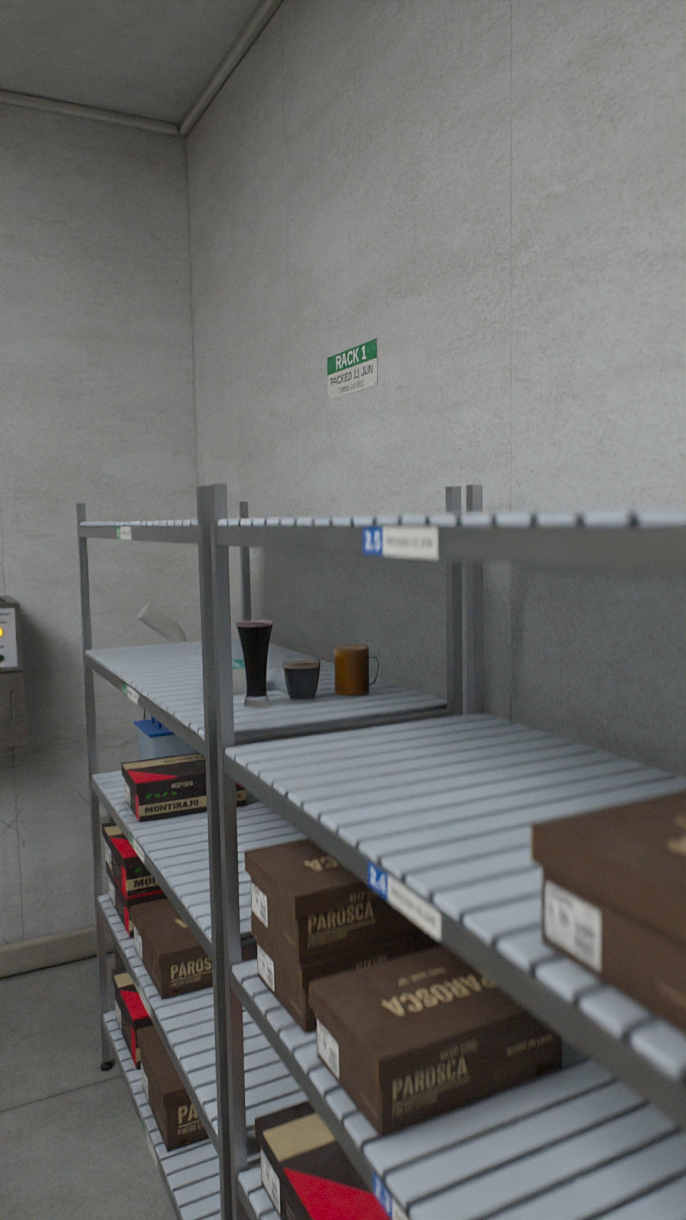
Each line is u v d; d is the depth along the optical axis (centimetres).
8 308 332.3
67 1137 256.0
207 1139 226.1
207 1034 204.6
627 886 69.9
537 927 85.6
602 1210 100.7
